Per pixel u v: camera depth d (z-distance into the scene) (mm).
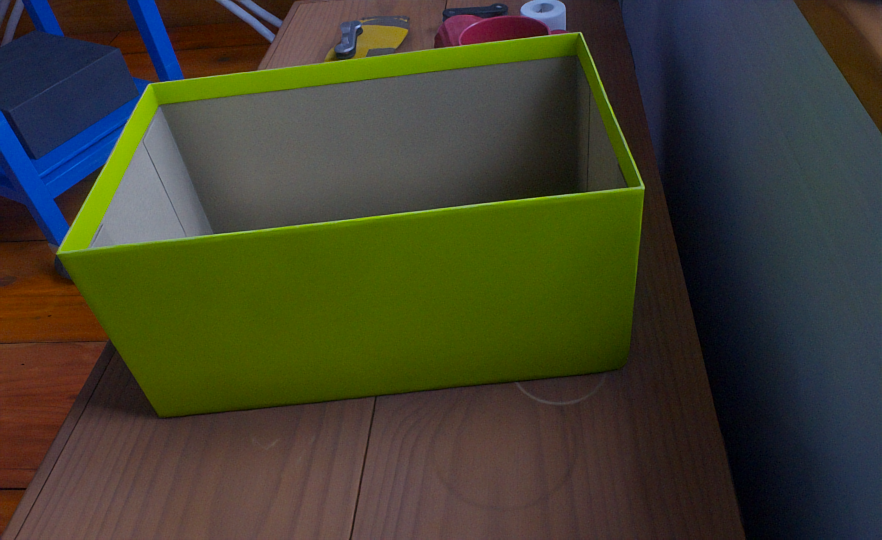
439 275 411
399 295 420
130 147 483
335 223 383
